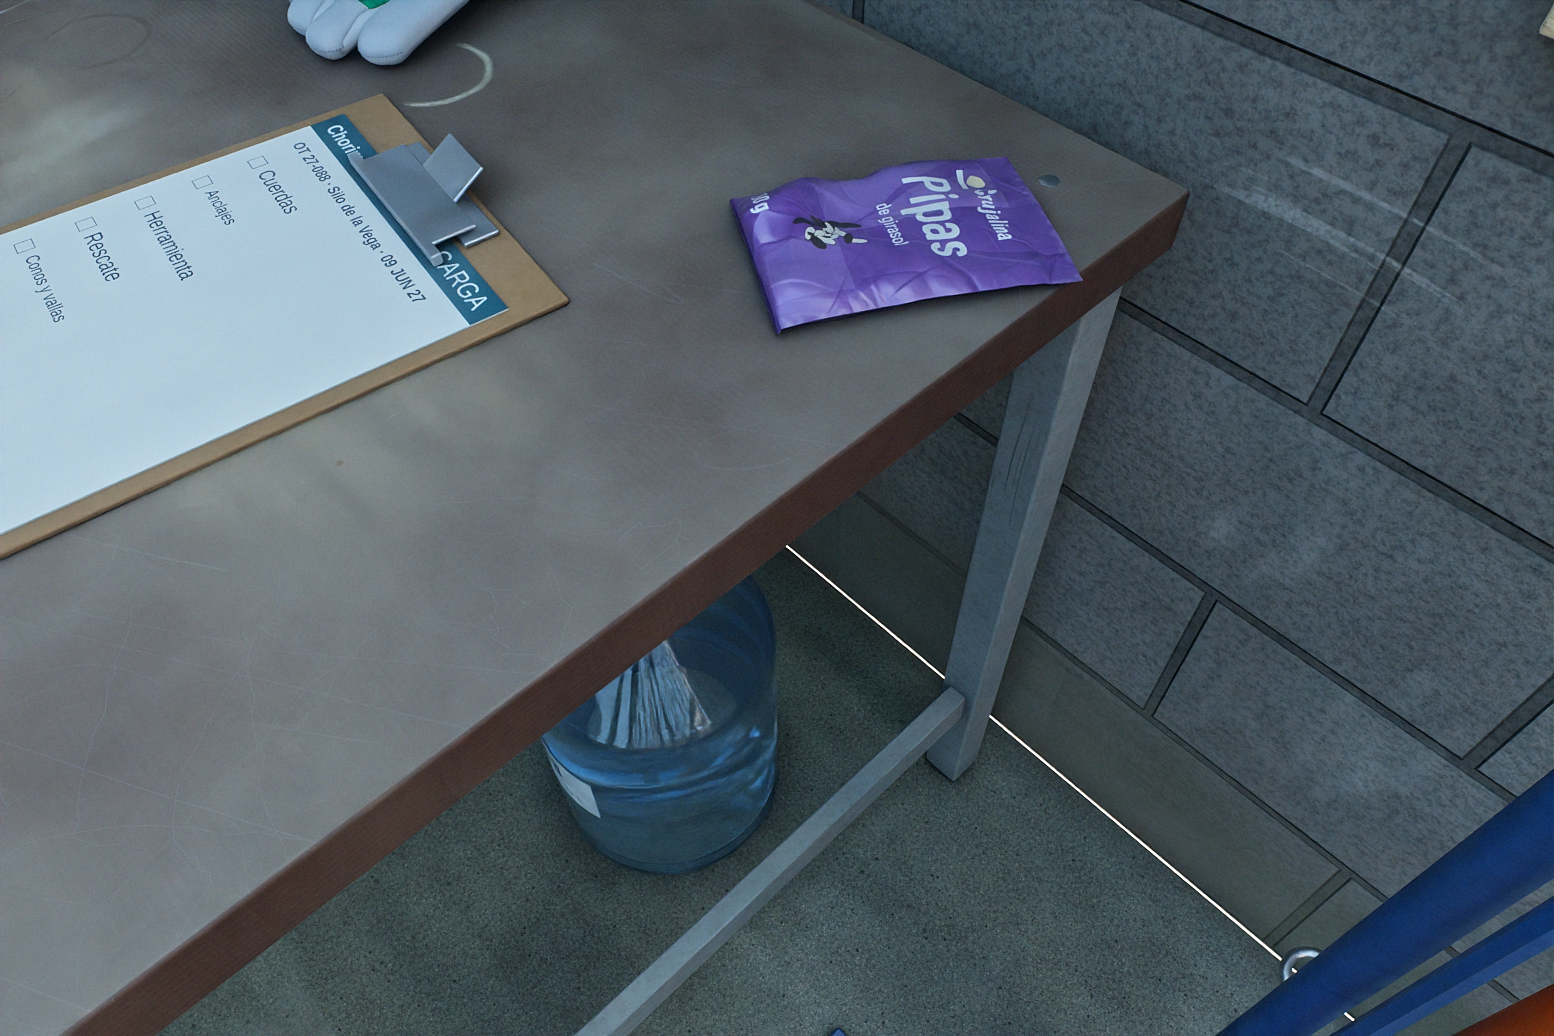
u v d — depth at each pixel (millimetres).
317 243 576
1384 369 637
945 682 1059
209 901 371
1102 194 604
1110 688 1027
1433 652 725
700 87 672
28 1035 346
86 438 494
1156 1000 1047
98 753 405
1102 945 1078
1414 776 801
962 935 1085
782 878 955
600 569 453
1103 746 1093
